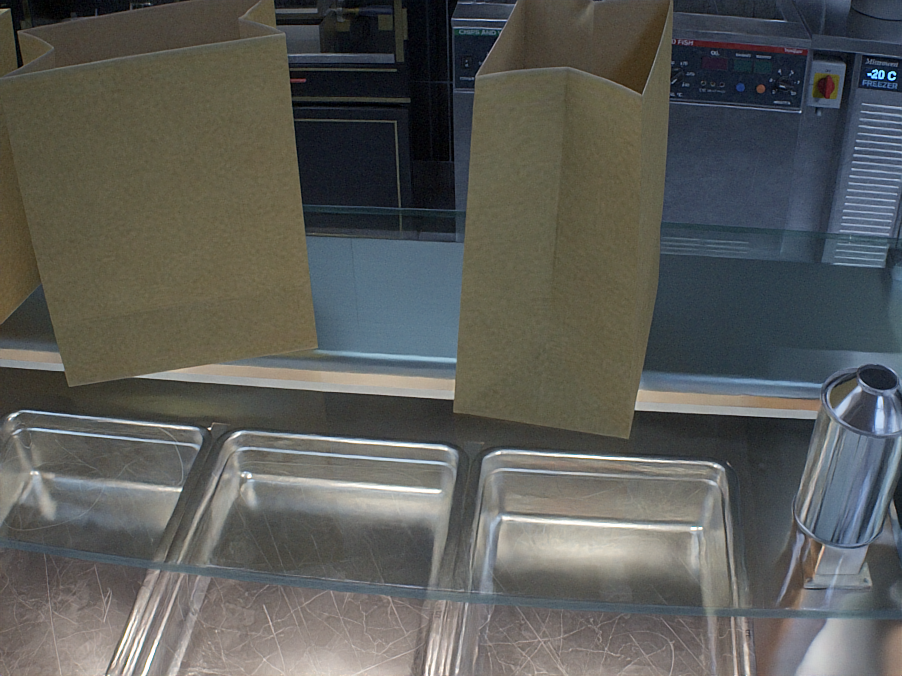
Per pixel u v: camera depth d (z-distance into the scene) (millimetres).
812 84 2650
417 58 3010
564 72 650
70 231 745
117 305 791
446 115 3564
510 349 753
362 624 1146
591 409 759
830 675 997
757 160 2707
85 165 720
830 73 2624
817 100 2674
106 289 780
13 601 1202
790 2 2728
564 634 1174
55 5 3048
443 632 1062
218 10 793
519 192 687
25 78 675
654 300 893
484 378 768
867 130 2689
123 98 700
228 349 836
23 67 689
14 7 2857
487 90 639
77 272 765
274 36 705
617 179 655
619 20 776
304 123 2982
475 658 1143
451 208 3610
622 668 1132
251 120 734
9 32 811
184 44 802
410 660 1106
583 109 653
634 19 778
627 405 744
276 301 824
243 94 722
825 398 642
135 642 1042
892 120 2660
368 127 2969
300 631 1138
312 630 1139
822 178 2882
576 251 702
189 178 746
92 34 771
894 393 616
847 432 617
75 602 1206
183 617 1140
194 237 774
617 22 776
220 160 744
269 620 1150
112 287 781
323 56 2853
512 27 746
